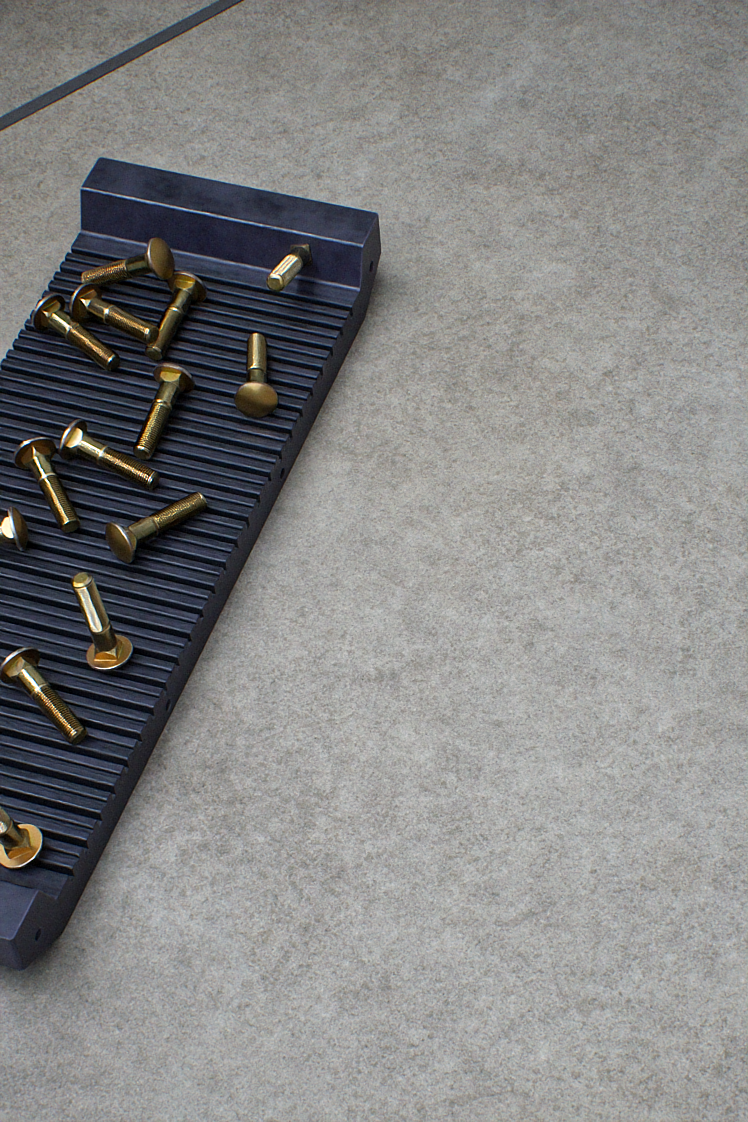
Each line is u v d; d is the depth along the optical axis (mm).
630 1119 1018
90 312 1285
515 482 1247
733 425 1265
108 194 1329
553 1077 1032
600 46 1465
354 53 1471
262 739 1151
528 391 1288
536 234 1364
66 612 1174
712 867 1094
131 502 1218
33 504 1219
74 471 1232
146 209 1326
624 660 1171
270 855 1109
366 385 1296
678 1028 1044
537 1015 1051
